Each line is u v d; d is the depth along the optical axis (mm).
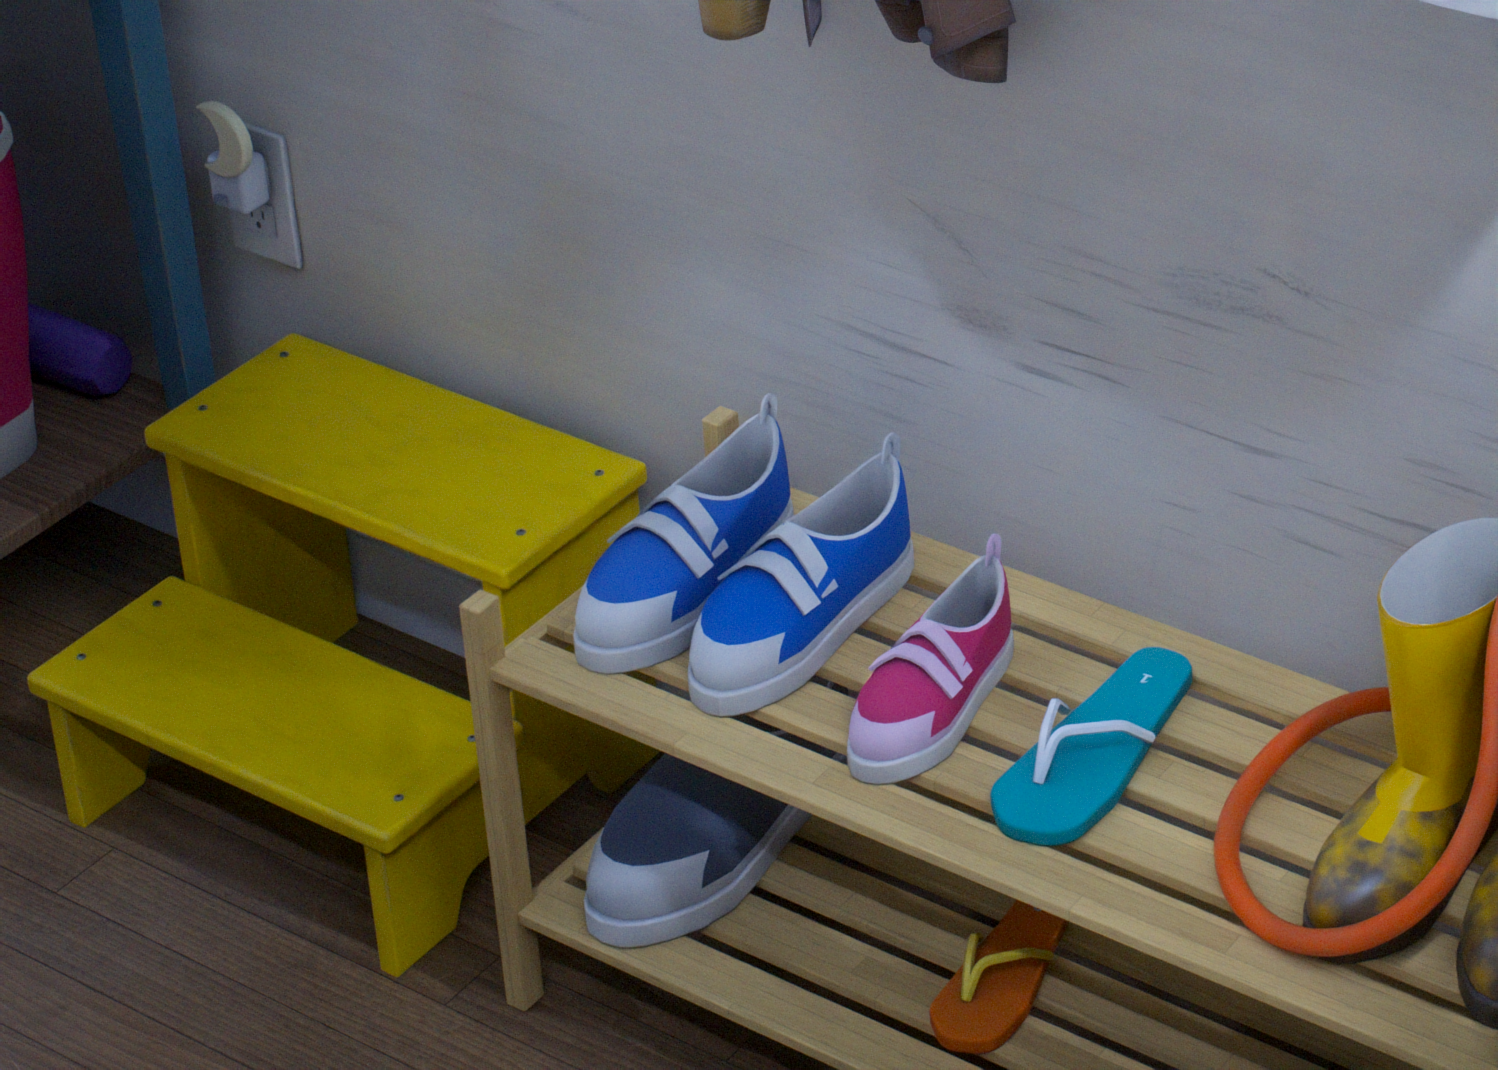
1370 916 2144
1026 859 2241
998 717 2364
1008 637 2403
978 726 2356
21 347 2802
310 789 2554
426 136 2699
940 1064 2372
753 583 2387
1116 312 2396
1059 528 2502
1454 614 2237
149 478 3034
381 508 2625
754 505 2482
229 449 2694
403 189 2737
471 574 2575
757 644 2361
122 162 2805
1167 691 2364
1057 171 2376
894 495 2460
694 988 2438
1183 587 2460
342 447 2694
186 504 2741
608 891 2461
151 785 2767
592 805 2739
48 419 2893
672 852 2469
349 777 2565
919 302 2490
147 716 2629
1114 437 2441
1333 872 2156
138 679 2667
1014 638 2437
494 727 2438
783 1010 2418
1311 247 2286
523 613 2605
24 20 2907
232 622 2727
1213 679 2395
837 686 2596
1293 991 2135
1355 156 2239
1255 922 2167
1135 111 2320
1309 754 2326
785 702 2380
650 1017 2538
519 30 2600
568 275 2674
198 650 2697
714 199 2560
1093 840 2256
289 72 2755
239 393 2761
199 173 2862
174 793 2758
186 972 2584
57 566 3017
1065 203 2383
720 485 2528
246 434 2711
